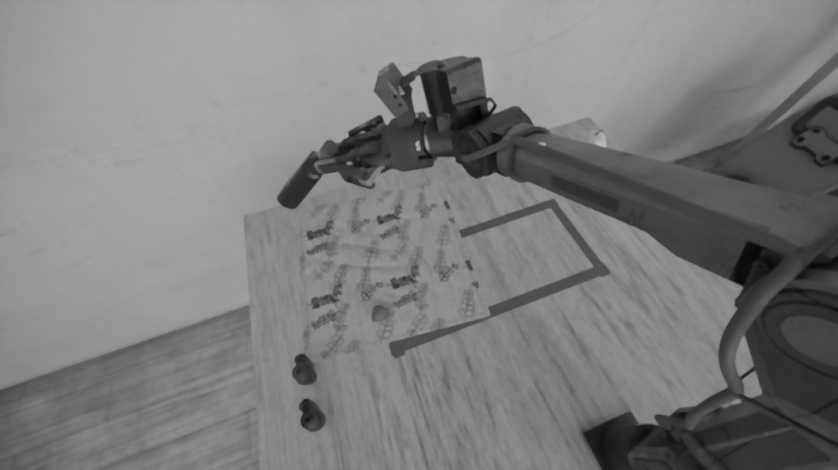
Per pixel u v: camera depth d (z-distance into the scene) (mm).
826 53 1411
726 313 542
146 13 540
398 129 415
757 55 1244
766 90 1490
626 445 389
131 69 594
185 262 1058
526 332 537
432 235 643
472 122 388
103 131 661
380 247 632
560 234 634
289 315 568
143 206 834
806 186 936
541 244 624
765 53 1252
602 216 652
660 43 1011
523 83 946
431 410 482
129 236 896
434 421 474
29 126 612
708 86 1298
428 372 510
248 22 598
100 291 1030
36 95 578
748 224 173
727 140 1791
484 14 740
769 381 181
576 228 640
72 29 526
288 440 469
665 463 302
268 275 611
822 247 145
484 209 673
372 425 475
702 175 209
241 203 939
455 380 502
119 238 889
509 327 542
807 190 934
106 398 1244
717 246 187
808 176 934
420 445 460
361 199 698
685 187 205
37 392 1266
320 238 649
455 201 687
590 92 1080
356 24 663
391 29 695
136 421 1198
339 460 454
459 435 464
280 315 569
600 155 257
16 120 598
